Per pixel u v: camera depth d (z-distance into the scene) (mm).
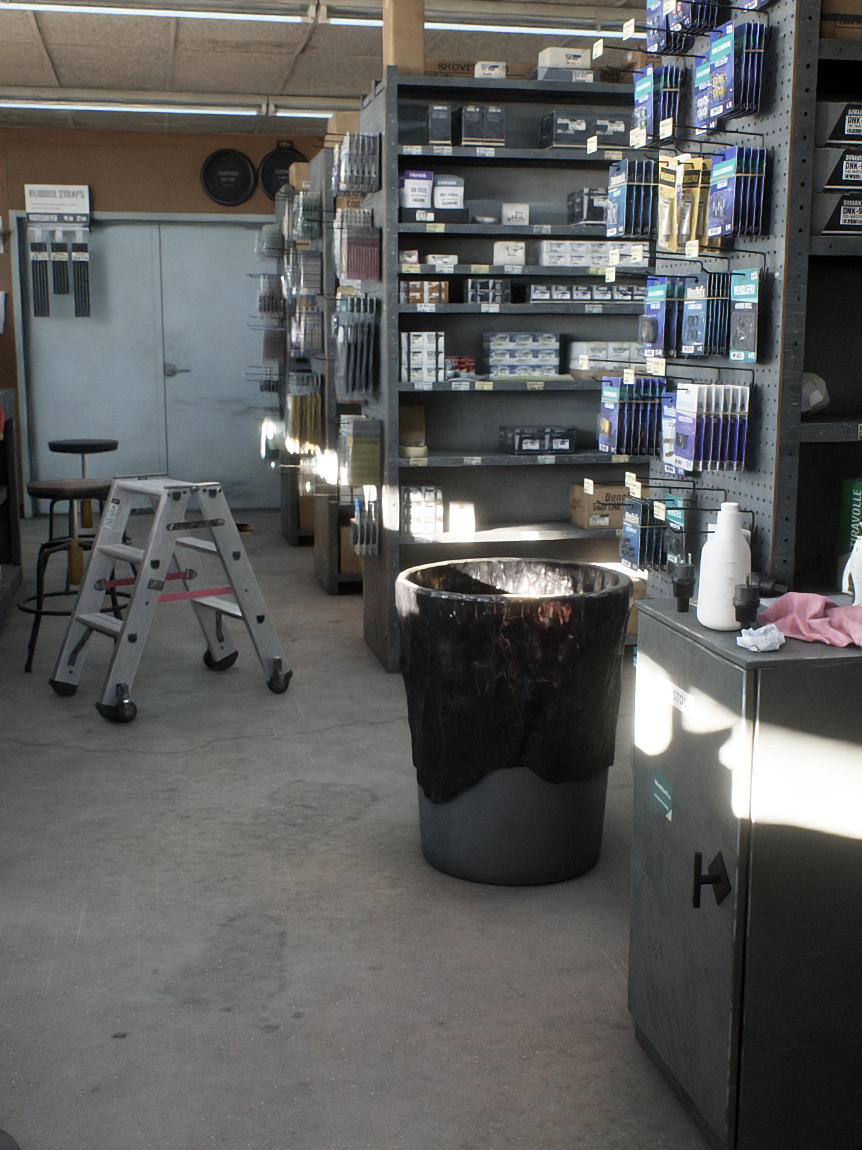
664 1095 2299
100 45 6501
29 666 5159
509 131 5200
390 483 5035
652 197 2740
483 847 3156
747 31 2296
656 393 2808
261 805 3712
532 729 3071
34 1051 2438
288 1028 2519
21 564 7040
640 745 2349
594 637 3078
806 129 2274
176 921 2978
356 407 6869
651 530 2820
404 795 3793
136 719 4540
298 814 3643
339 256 5104
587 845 3227
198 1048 2449
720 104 2343
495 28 5725
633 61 5049
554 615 3001
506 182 5231
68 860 3323
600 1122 2220
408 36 4841
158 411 9667
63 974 2731
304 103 7868
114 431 9634
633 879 2408
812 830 1979
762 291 2392
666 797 2234
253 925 2958
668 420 2737
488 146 4935
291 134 9363
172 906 3056
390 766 4048
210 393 9723
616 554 5584
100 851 3381
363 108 5331
